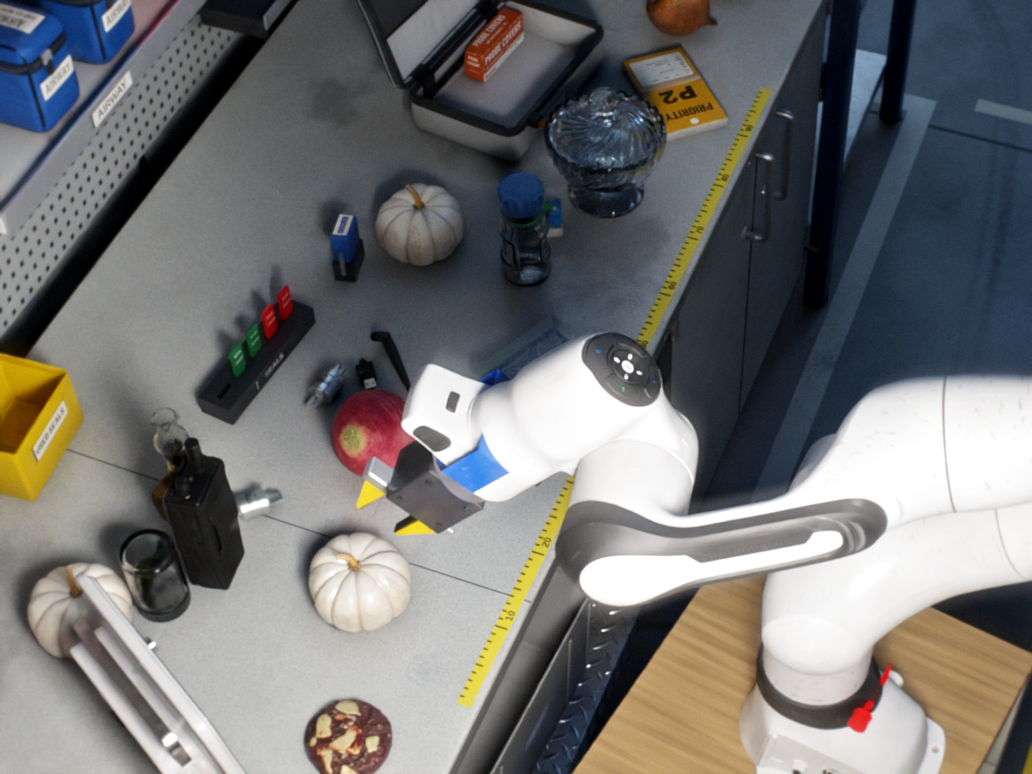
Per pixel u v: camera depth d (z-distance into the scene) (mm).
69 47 1827
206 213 2290
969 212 3505
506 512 1969
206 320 2170
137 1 1919
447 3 2385
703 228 2236
